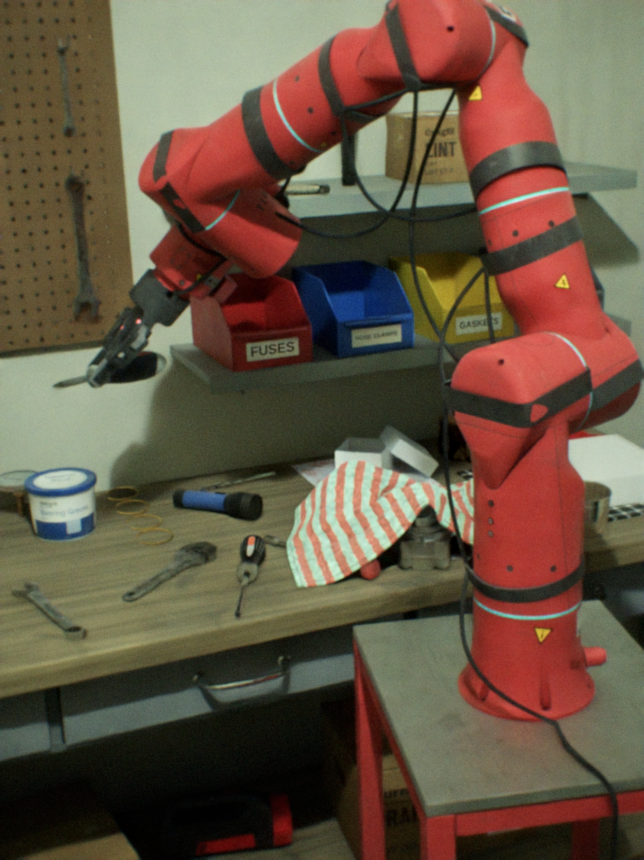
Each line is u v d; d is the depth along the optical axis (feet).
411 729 4.591
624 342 4.570
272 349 6.685
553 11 7.627
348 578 6.048
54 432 7.162
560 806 4.241
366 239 7.569
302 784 8.043
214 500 6.882
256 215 5.208
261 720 8.220
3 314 6.794
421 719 4.656
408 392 7.967
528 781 4.249
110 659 5.430
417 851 7.224
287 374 6.720
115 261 6.947
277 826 7.287
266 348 6.670
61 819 6.824
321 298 6.979
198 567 6.234
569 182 7.055
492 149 4.451
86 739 5.697
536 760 4.369
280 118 4.717
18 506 6.969
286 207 5.626
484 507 4.523
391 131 7.190
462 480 7.316
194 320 7.161
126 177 6.922
